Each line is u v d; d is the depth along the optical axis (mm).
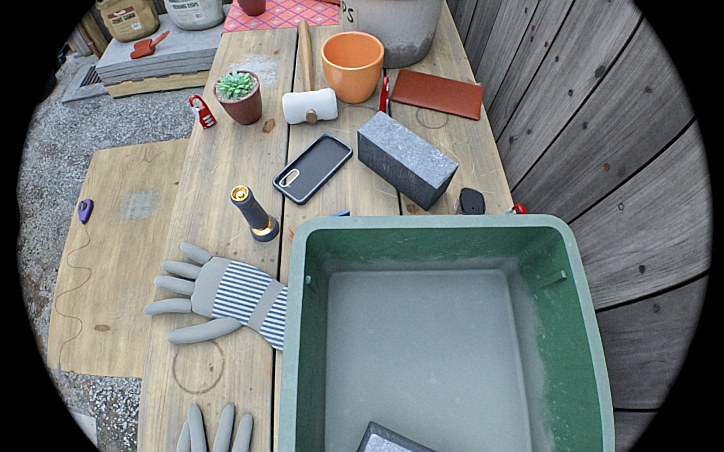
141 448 363
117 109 1703
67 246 1322
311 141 585
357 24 595
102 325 1174
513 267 444
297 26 743
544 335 367
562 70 455
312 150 573
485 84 748
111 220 1383
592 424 271
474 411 390
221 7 1598
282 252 490
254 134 592
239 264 463
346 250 400
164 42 1598
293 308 307
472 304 451
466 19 827
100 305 1210
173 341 415
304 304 321
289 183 542
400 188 529
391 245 388
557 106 480
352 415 389
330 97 558
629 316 349
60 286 1237
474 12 775
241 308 432
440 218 351
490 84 721
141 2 1446
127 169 1510
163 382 404
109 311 1200
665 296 294
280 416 265
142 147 1570
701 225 244
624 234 357
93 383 1079
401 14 548
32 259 1289
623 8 306
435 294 457
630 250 348
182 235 501
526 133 583
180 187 540
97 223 1376
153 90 1735
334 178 550
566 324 329
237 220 513
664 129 285
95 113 1705
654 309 308
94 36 1706
